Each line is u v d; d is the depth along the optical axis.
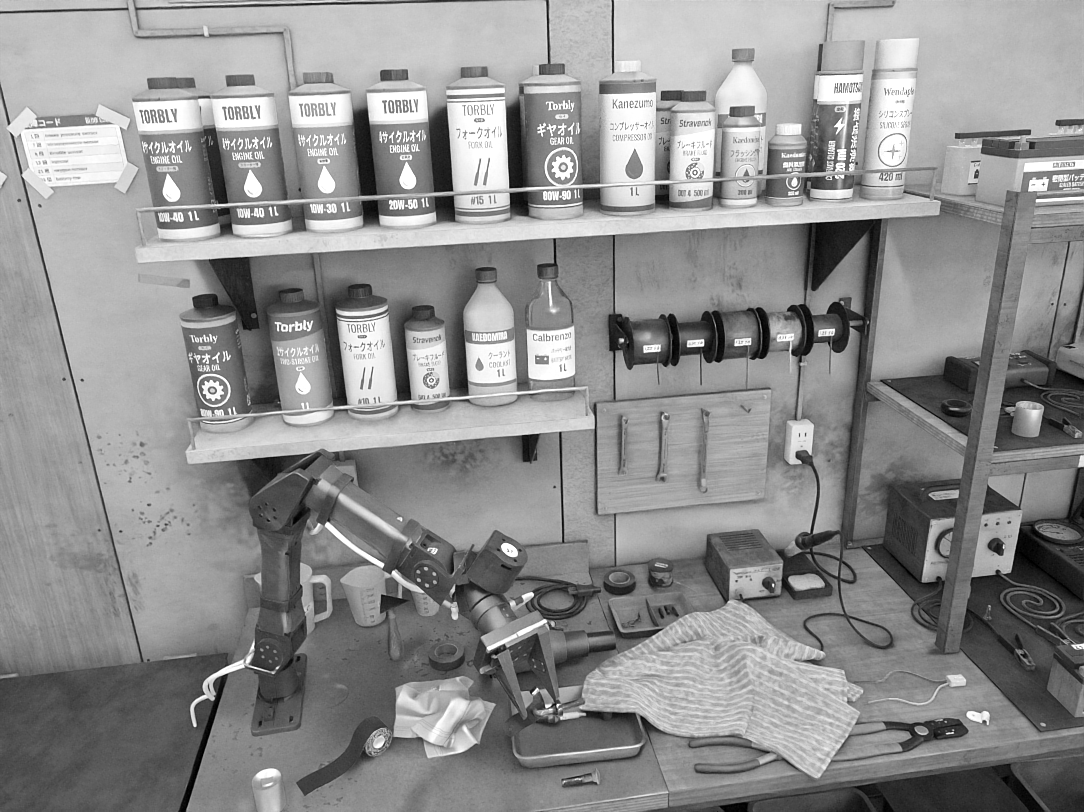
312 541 1.656
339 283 1.488
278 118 1.381
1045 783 1.811
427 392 1.454
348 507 1.229
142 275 1.436
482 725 1.343
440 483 1.651
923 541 1.631
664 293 1.580
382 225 1.279
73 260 1.412
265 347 1.509
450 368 1.572
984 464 1.342
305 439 1.377
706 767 1.238
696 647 1.461
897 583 1.672
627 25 1.407
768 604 1.625
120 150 1.362
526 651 1.227
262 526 1.255
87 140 1.350
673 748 1.287
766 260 1.586
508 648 1.174
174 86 1.181
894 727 1.304
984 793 1.704
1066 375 1.647
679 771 1.244
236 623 1.696
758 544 1.667
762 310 1.528
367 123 1.403
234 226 1.242
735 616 1.578
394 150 1.222
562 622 1.594
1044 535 1.689
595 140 1.461
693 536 1.777
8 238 1.386
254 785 1.186
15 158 1.346
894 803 1.688
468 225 1.273
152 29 1.311
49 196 1.373
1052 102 1.557
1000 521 1.623
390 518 1.247
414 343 1.426
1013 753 1.281
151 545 1.611
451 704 1.334
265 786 1.204
